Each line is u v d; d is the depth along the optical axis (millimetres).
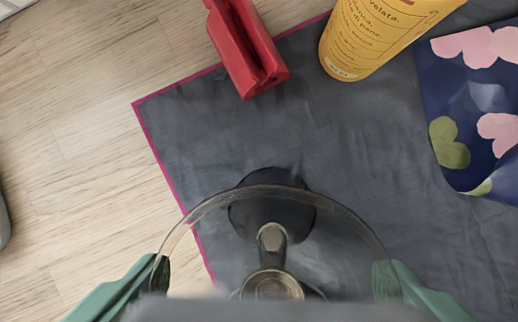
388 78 237
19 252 263
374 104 239
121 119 253
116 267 258
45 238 261
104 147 255
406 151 239
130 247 257
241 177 247
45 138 258
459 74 227
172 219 254
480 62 224
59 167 258
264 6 242
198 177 250
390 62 237
